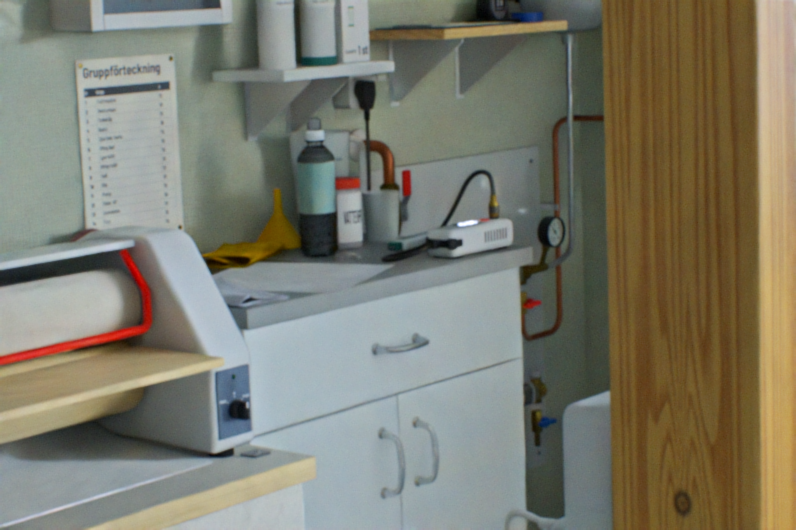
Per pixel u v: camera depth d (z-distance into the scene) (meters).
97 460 2.468
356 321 2.802
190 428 2.484
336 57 3.149
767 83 0.951
